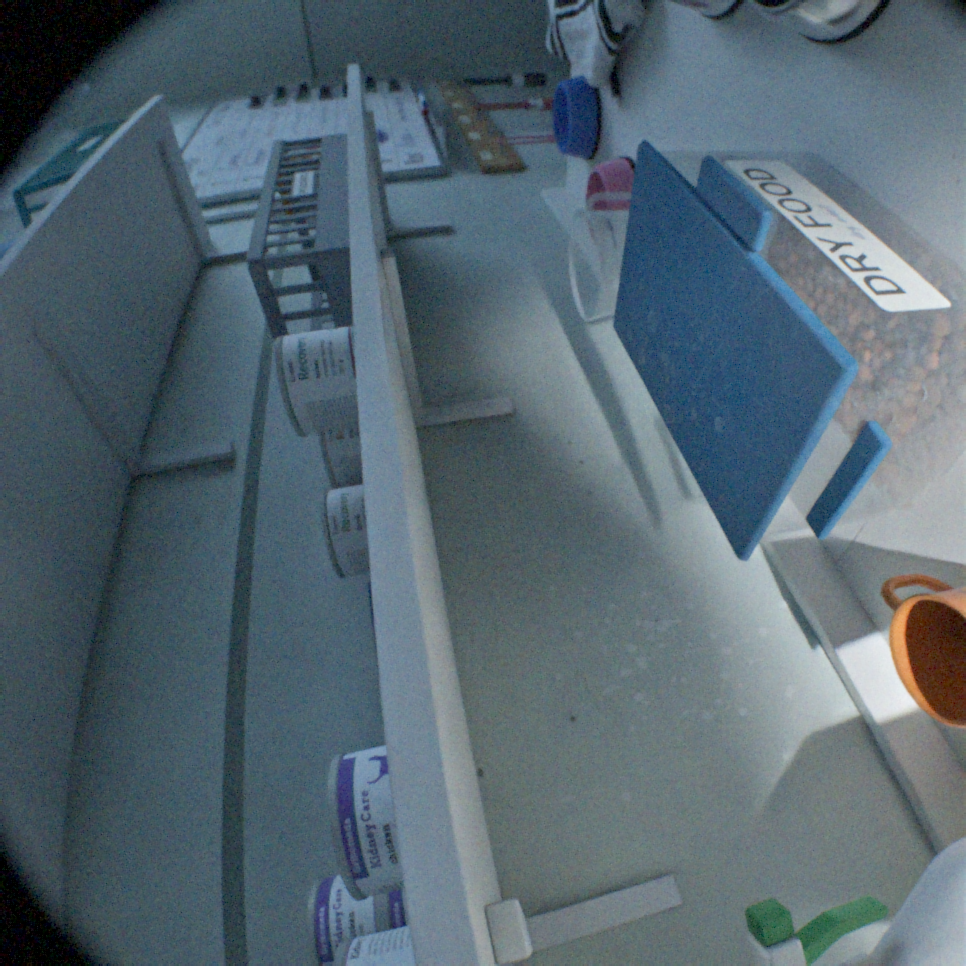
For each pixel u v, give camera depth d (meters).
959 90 0.290
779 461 0.315
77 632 0.430
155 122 0.718
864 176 0.385
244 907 0.337
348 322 0.503
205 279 0.844
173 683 0.433
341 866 0.214
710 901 0.352
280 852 0.361
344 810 0.222
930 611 0.351
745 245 0.310
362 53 1.769
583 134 0.844
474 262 0.883
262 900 0.340
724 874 0.363
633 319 0.482
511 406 0.645
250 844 0.362
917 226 0.352
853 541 0.485
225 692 0.432
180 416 0.637
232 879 0.347
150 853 0.352
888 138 0.354
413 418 0.603
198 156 1.204
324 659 0.453
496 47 1.867
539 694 0.442
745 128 0.504
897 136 0.347
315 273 0.745
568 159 1.016
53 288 0.458
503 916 0.186
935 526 0.392
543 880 0.359
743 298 0.318
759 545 0.542
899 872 0.361
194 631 0.464
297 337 0.373
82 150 0.631
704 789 0.399
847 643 0.461
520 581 0.508
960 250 0.325
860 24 0.336
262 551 0.519
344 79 1.737
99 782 0.378
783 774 0.407
